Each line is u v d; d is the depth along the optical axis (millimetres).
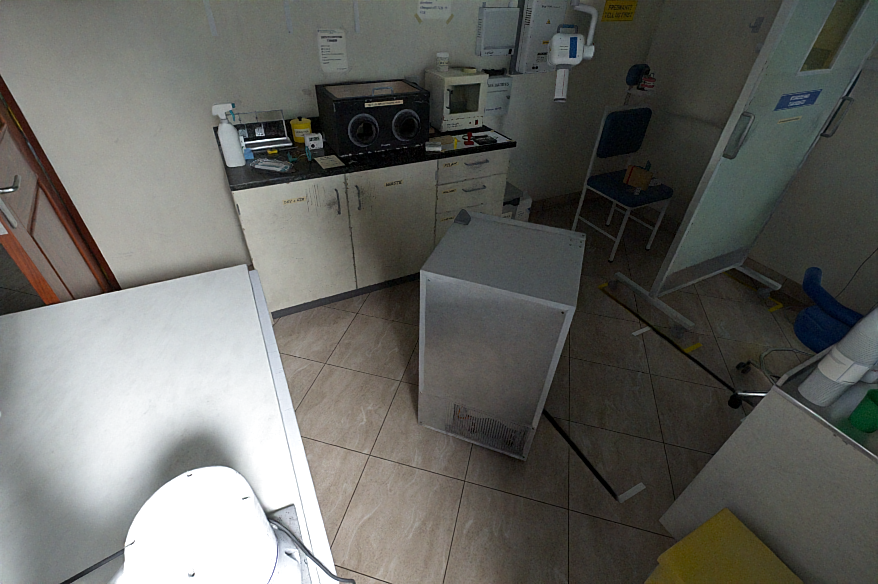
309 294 2273
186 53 1854
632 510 1559
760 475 1135
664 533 1498
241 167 1890
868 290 2317
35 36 1614
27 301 2383
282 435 983
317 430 1783
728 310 2525
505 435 1682
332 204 2029
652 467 1698
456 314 1340
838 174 2302
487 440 1689
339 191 2007
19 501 846
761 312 2520
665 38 2944
